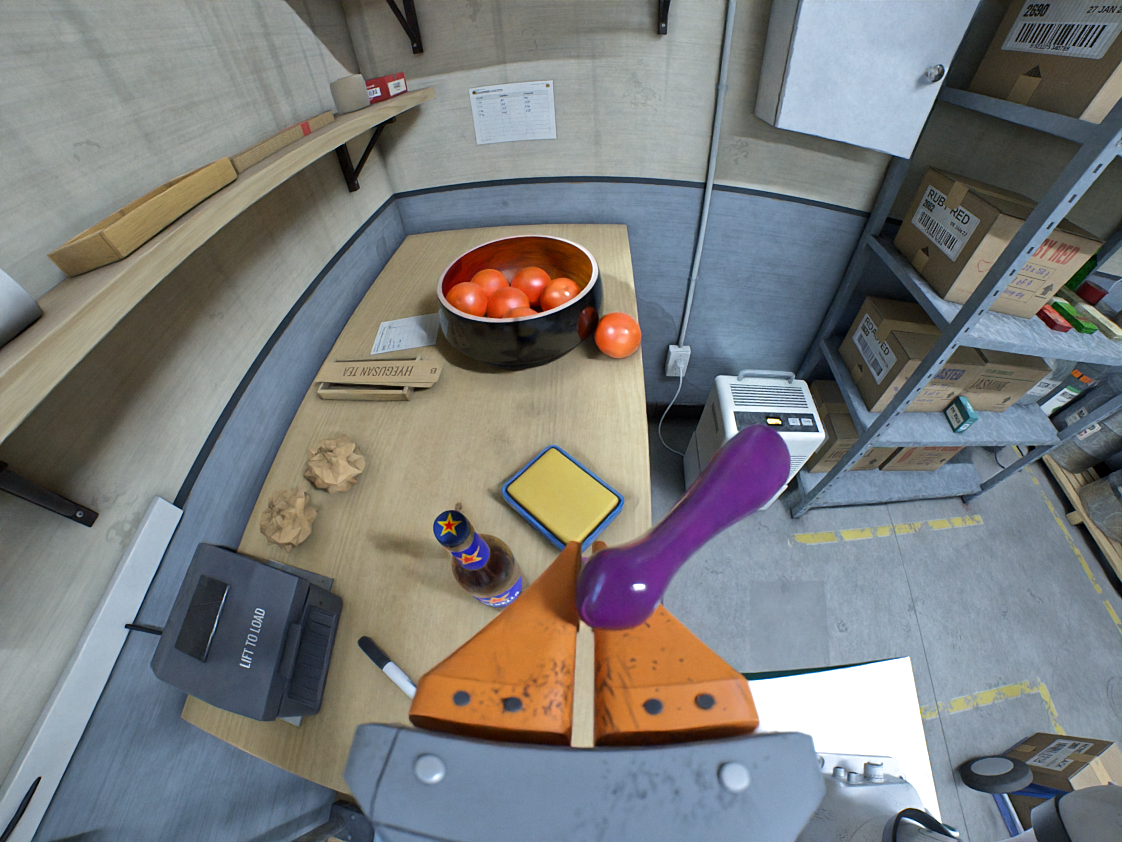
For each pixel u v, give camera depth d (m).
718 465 0.140
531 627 0.101
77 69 0.186
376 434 0.593
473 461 0.555
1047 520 1.090
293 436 0.599
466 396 0.630
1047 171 0.556
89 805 0.187
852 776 0.262
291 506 0.458
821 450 1.209
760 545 1.276
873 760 0.299
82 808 0.181
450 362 0.681
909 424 0.910
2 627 0.163
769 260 1.007
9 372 0.119
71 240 0.205
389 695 0.355
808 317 1.147
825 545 1.236
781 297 1.104
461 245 0.952
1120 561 0.843
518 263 0.774
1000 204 0.465
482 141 0.814
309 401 0.648
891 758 0.295
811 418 0.988
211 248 0.408
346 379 0.642
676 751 0.056
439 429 0.593
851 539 1.232
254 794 0.384
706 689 0.075
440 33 0.593
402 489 0.531
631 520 0.488
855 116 0.531
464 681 0.080
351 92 0.505
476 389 0.638
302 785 0.490
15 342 0.141
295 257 0.602
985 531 1.129
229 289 0.456
